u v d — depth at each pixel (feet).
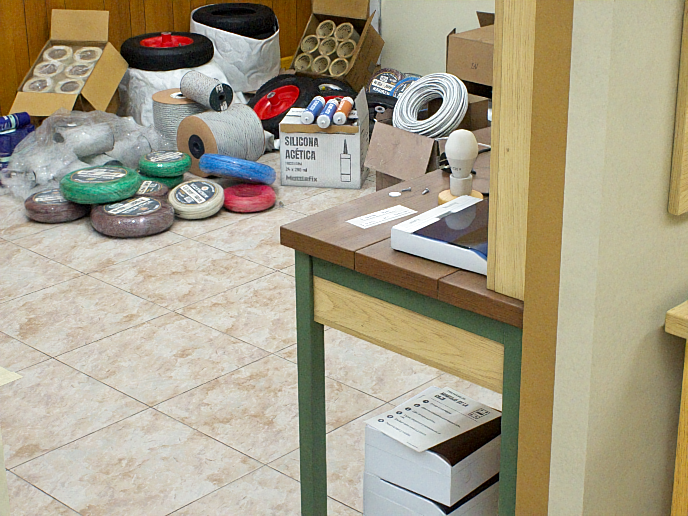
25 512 10.261
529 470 6.832
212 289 14.147
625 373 6.631
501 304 6.747
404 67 21.579
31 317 13.541
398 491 8.124
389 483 8.169
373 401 11.840
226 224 15.915
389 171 16.132
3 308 13.751
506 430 7.012
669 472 7.244
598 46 5.871
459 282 6.961
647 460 7.027
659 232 6.528
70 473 10.777
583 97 5.996
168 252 15.117
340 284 7.613
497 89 6.482
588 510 6.705
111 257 14.996
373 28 20.781
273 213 16.244
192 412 11.688
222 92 17.405
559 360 6.501
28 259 14.965
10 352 12.811
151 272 14.588
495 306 6.778
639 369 6.723
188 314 13.571
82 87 17.822
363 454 11.006
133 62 18.746
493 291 6.850
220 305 13.767
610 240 6.221
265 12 20.321
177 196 16.151
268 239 15.455
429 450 8.036
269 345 12.896
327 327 13.256
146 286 14.237
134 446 11.161
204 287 14.197
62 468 10.849
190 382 12.207
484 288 6.886
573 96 6.031
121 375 12.348
